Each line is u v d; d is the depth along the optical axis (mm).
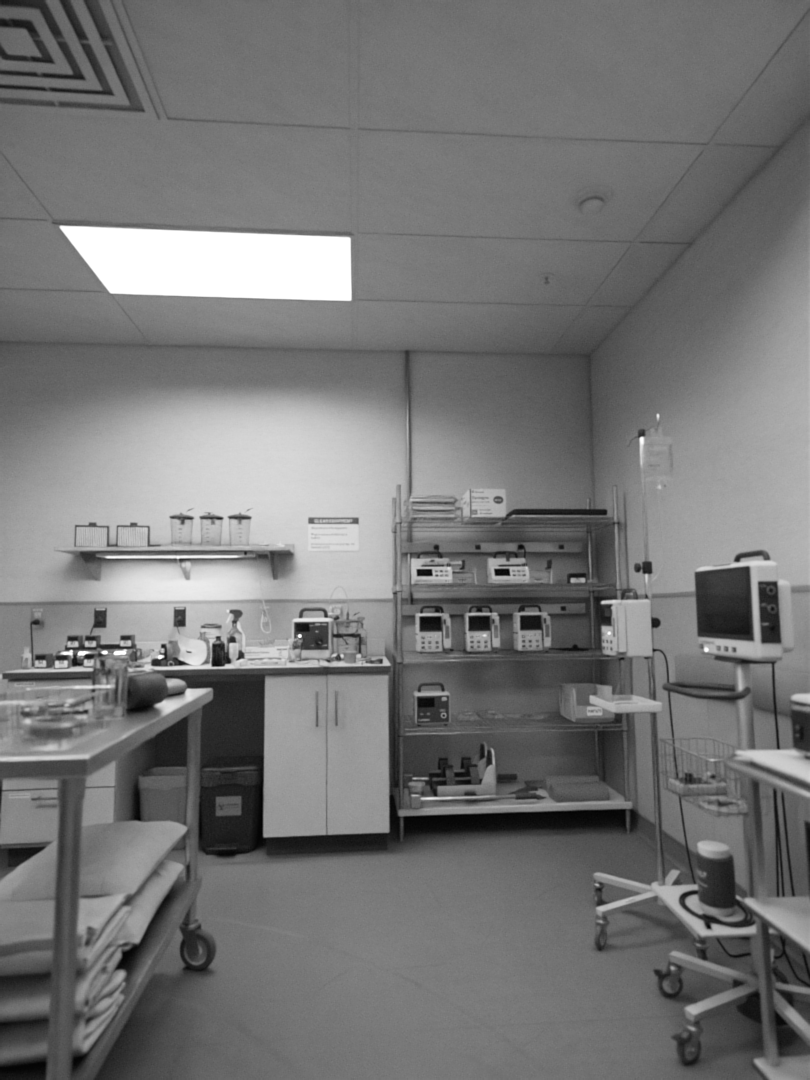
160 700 1906
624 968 2202
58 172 2443
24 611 3814
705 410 2836
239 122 2197
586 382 4206
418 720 3497
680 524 3053
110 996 1529
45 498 3880
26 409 3916
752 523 2504
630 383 3602
